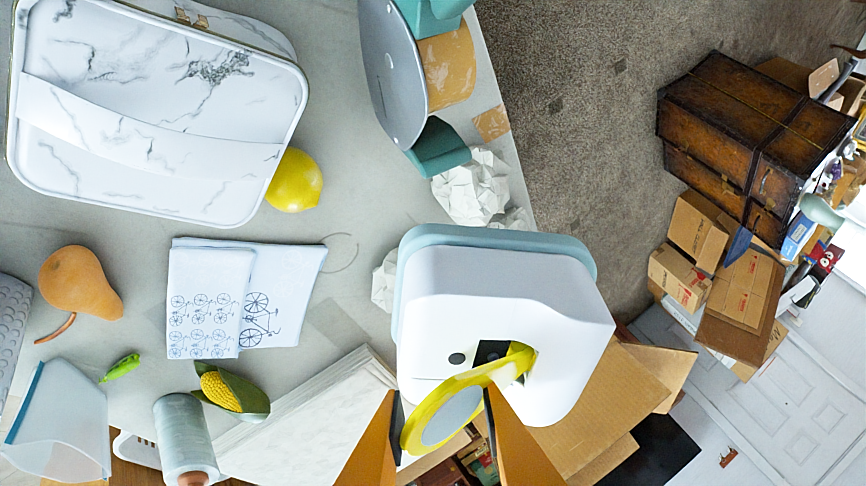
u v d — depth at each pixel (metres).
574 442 0.600
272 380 0.654
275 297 0.551
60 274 0.326
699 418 2.996
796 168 1.436
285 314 0.575
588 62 1.625
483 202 0.538
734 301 2.836
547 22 1.423
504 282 0.190
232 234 0.476
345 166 0.506
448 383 0.158
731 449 2.723
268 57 0.317
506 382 0.196
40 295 0.369
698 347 3.343
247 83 0.318
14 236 0.326
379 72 0.405
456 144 0.443
